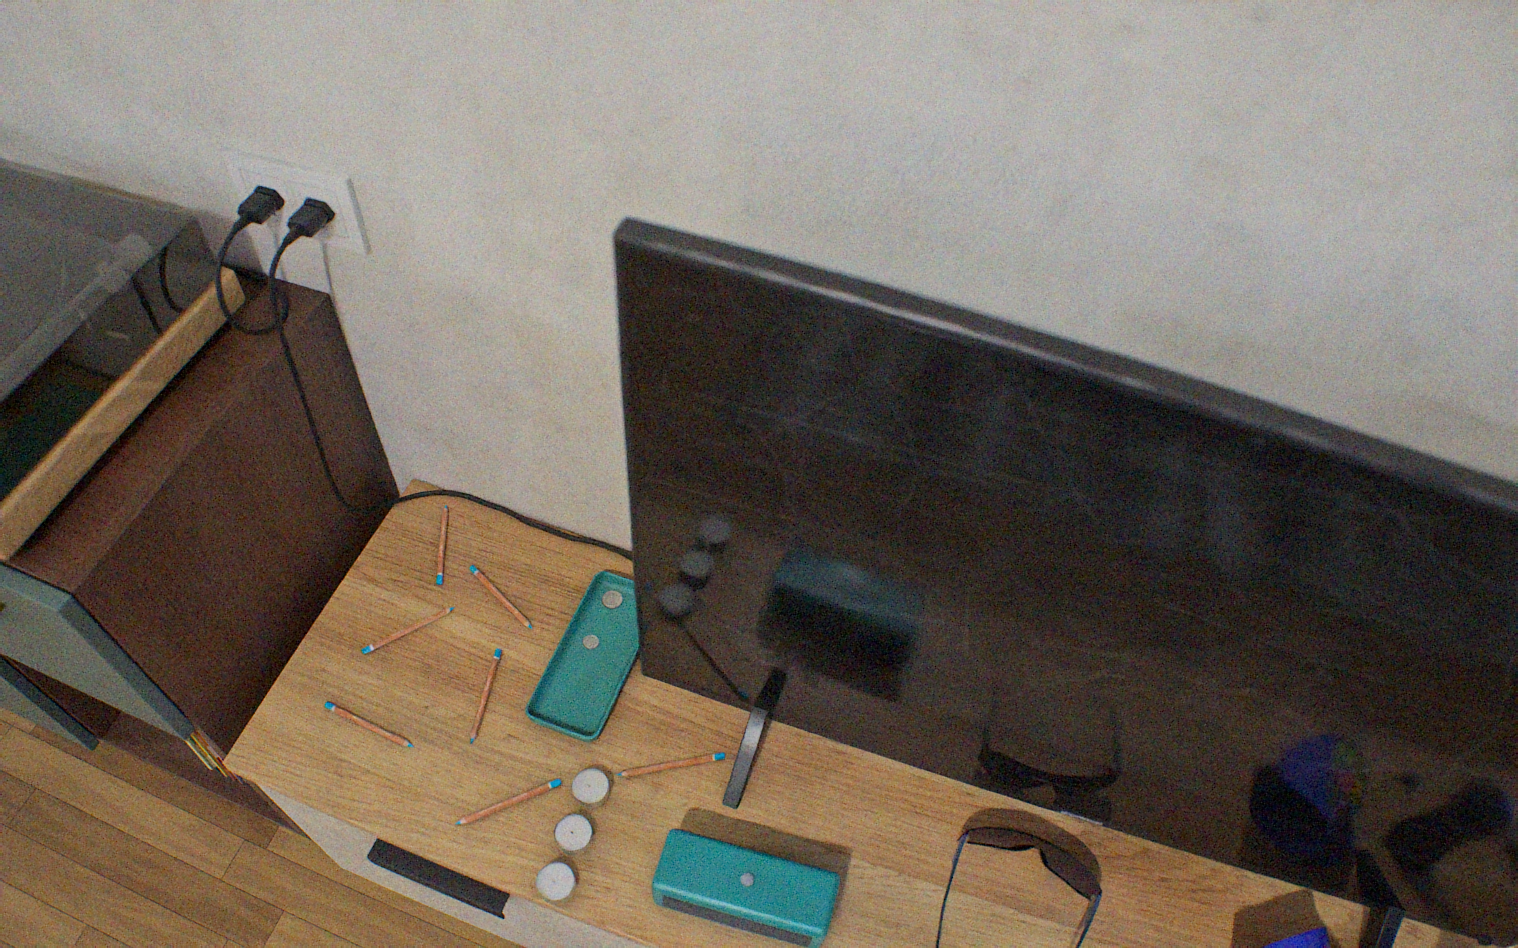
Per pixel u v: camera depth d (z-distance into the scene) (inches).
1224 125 22.42
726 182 28.80
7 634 35.78
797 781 40.46
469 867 37.29
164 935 51.91
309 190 34.22
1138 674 29.25
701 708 42.14
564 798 39.30
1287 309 25.61
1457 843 30.75
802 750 41.30
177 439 33.99
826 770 40.84
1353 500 21.25
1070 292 27.76
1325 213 23.14
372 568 45.05
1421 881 33.51
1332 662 25.79
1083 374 21.33
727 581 32.82
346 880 54.92
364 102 30.65
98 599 31.19
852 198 27.81
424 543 46.08
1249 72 21.23
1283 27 20.20
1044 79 23.16
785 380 24.60
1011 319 29.23
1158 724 31.02
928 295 29.60
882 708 36.14
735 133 27.37
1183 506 23.29
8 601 31.24
